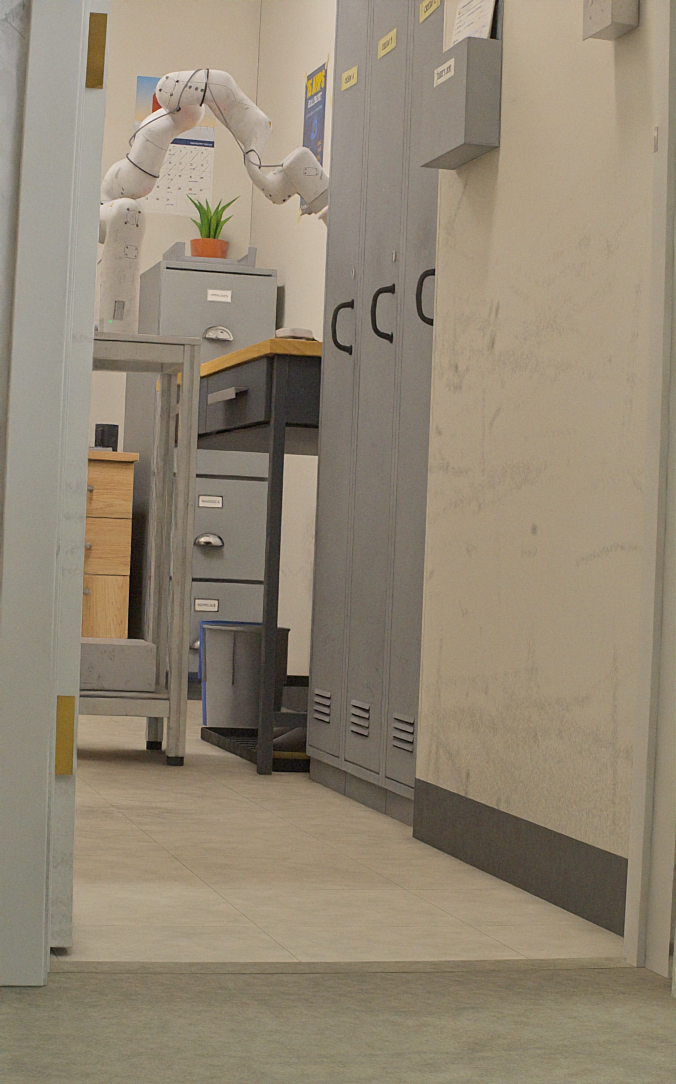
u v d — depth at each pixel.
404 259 4.046
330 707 4.446
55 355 2.315
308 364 4.705
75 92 2.319
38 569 2.311
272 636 4.679
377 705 4.105
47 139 2.310
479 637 3.451
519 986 2.455
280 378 4.681
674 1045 2.164
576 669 3.028
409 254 4.015
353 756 4.257
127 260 4.878
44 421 2.312
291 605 6.673
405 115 4.076
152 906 2.890
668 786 2.559
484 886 3.214
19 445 2.304
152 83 7.386
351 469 4.359
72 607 2.501
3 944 2.301
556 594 3.119
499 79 3.441
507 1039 2.173
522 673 3.246
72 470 2.501
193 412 4.766
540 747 3.156
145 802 4.061
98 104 2.506
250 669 5.558
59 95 2.314
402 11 4.124
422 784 3.708
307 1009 2.281
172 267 6.800
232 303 6.836
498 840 3.311
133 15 7.368
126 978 2.392
